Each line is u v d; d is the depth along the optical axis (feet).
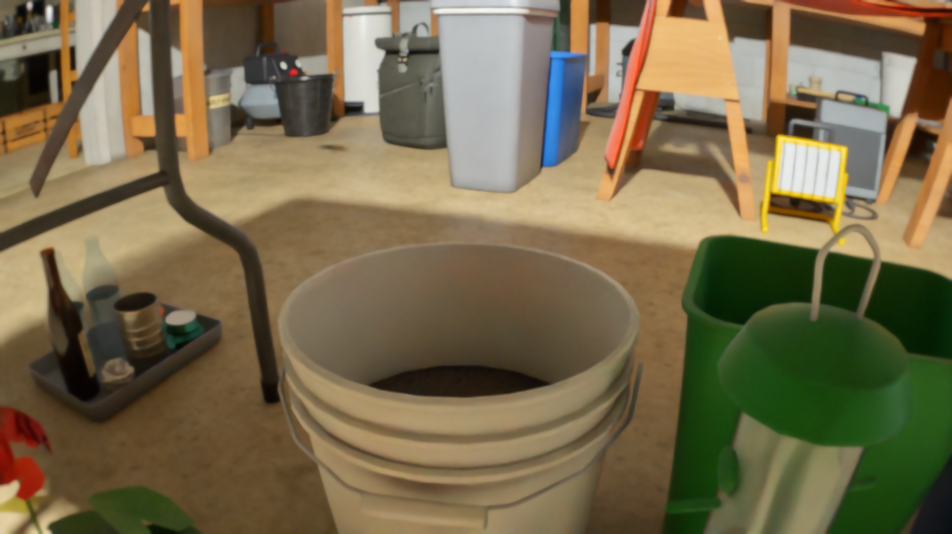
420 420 1.313
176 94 7.886
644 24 4.765
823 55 10.693
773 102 9.558
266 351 2.553
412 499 1.365
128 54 7.637
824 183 4.705
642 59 5.051
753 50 11.301
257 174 6.717
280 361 2.981
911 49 9.744
